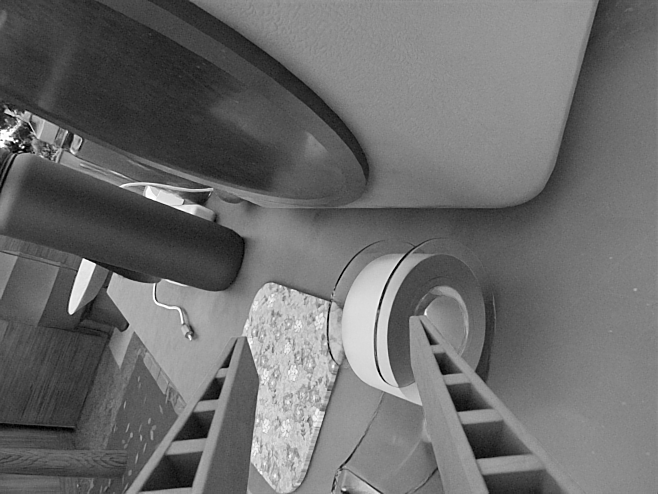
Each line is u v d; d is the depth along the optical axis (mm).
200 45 121
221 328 466
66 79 199
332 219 357
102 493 2834
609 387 164
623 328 166
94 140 314
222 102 166
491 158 168
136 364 3166
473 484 57
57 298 3316
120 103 209
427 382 81
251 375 97
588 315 178
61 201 368
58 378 3966
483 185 181
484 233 232
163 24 116
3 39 173
